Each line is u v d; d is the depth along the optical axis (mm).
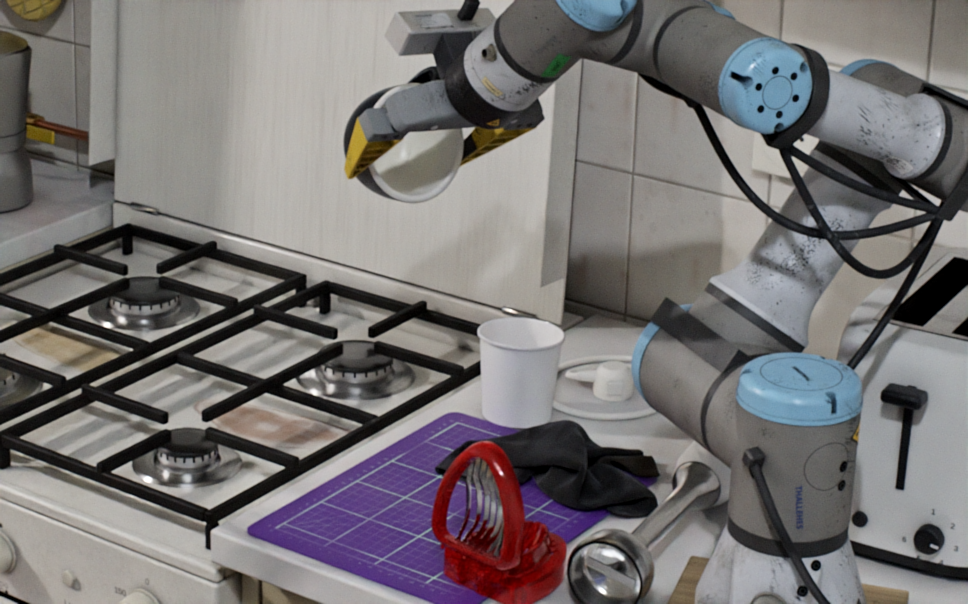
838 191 1764
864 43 2125
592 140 2332
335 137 2450
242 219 2551
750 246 2254
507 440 2027
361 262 2464
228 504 1989
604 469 1987
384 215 2432
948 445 1804
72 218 2617
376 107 1803
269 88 2489
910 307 1912
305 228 2500
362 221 2451
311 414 2249
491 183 2343
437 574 1841
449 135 1855
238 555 1900
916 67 2099
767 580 1683
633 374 1827
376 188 1817
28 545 2077
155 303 2454
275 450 2071
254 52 2492
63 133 2725
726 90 1573
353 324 2463
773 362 1699
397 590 1821
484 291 2376
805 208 1771
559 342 2088
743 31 1598
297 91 2467
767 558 1683
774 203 2225
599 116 2320
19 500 2068
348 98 2429
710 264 2286
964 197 1679
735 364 1728
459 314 2399
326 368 2311
